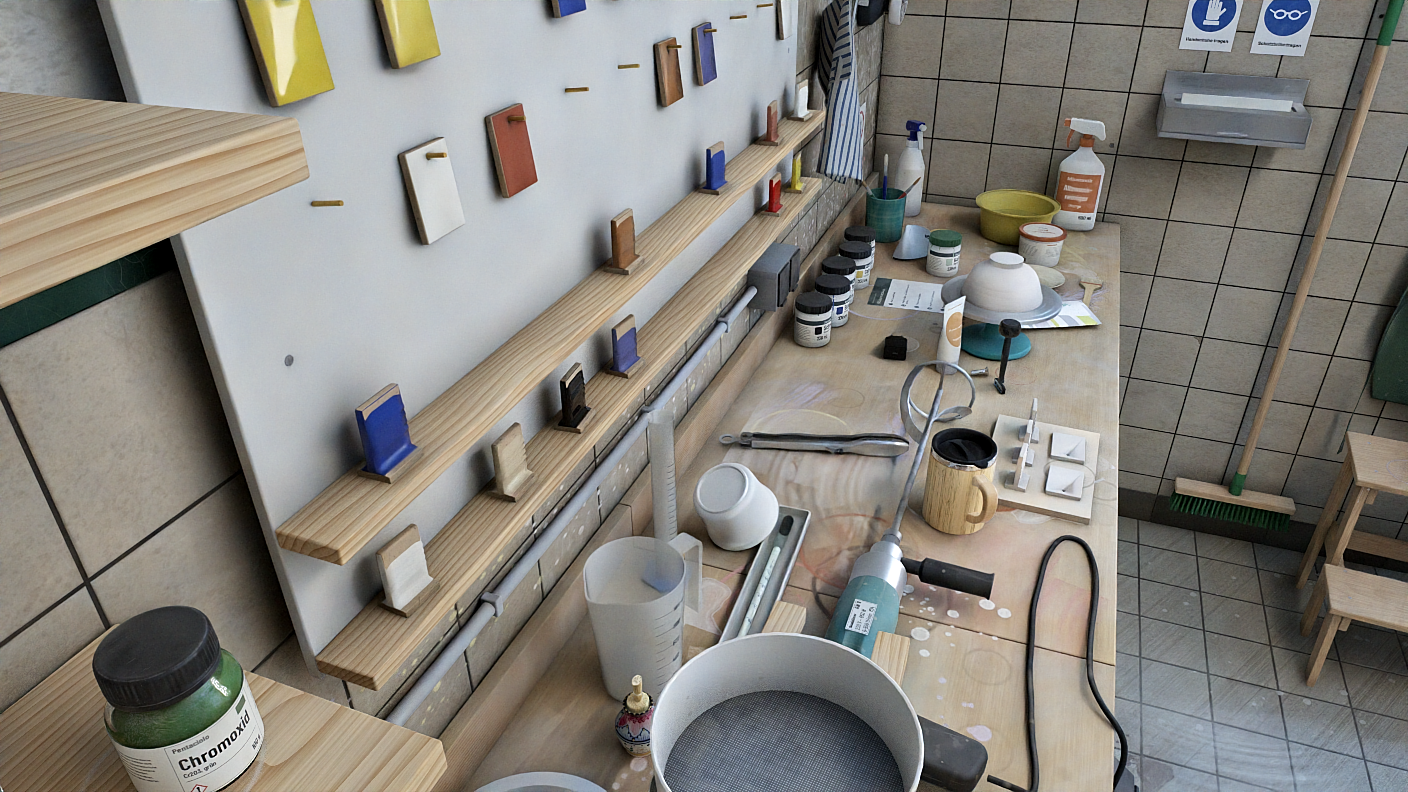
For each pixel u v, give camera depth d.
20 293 0.240
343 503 0.650
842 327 1.871
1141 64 2.184
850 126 1.754
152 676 0.413
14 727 0.489
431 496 0.793
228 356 0.564
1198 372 2.481
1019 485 1.369
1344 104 2.071
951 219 2.402
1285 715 2.121
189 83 0.506
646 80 1.044
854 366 1.730
